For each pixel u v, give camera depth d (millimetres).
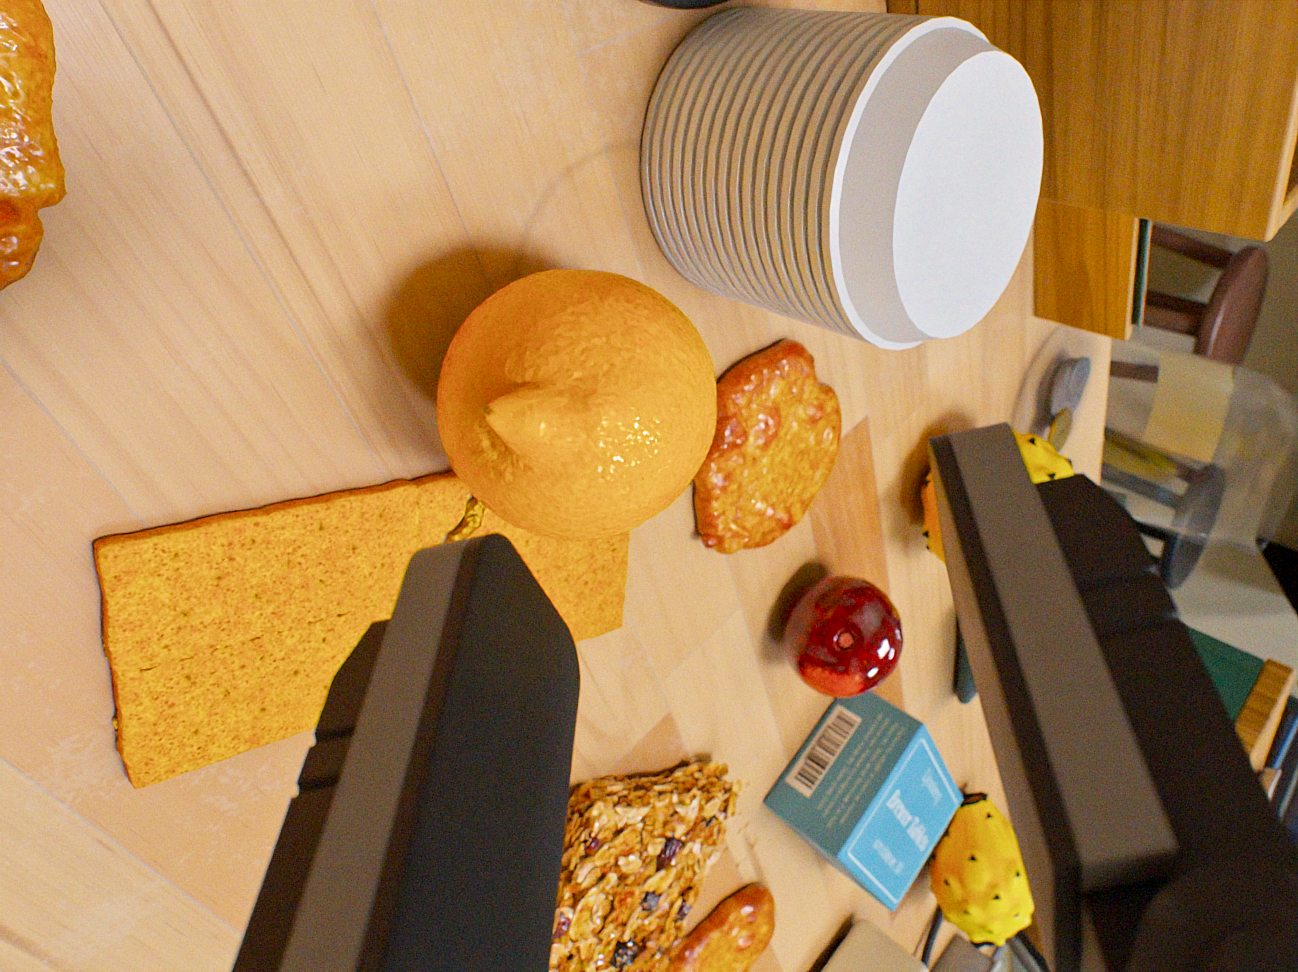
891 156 187
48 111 134
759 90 204
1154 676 56
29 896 174
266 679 192
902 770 393
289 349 178
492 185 200
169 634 174
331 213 176
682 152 219
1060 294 426
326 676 204
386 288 190
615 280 185
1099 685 52
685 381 181
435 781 59
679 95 219
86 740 173
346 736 67
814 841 379
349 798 58
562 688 83
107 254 150
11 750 163
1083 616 56
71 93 140
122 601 165
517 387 165
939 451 69
